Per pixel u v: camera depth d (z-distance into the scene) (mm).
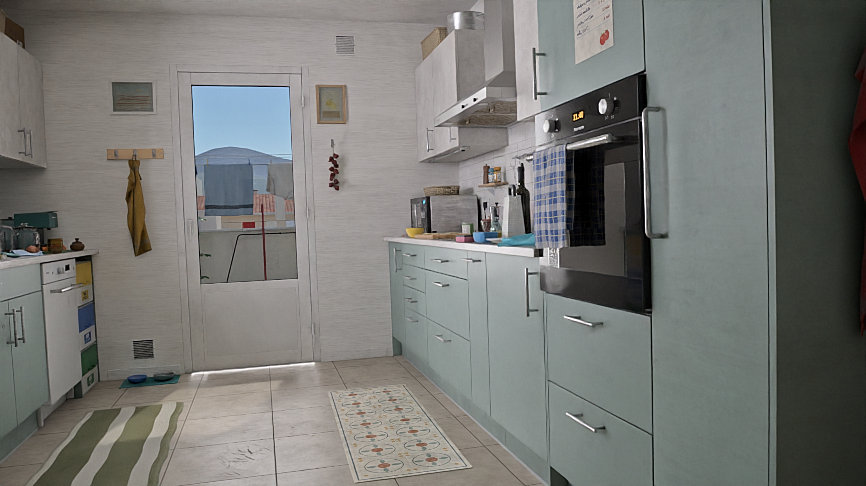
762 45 1156
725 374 1296
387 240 4542
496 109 3209
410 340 4150
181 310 4348
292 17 4477
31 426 3105
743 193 1224
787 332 1165
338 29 4573
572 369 1958
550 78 2011
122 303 4246
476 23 3904
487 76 3441
